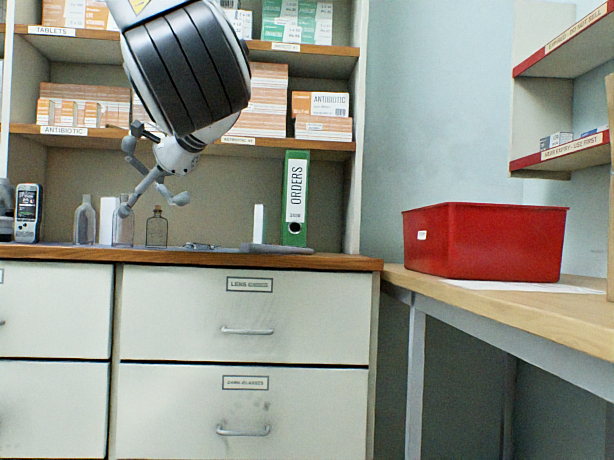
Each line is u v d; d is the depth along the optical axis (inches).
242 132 48.14
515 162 47.04
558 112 48.74
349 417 38.33
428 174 57.40
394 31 57.24
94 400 36.96
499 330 22.65
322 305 38.25
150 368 37.27
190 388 37.47
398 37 57.27
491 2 58.10
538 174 48.54
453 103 57.68
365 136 56.90
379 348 56.83
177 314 37.44
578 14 48.72
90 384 36.94
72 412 36.83
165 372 37.35
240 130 48.12
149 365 37.28
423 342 36.36
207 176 54.32
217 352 37.64
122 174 53.66
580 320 15.09
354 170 48.08
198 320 37.55
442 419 57.30
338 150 47.47
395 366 56.95
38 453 36.64
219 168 54.42
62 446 36.76
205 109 16.61
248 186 54.64
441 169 57.52
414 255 39.31
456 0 57.80
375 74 57.04
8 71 45.30
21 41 46.86
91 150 53.45
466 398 57.52
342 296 38.36
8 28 45.33
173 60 15.48
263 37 50.99
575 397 46.74
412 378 36.28
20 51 46.76
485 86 57.97
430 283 29.21
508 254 31.75
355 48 47.64
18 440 36.54
